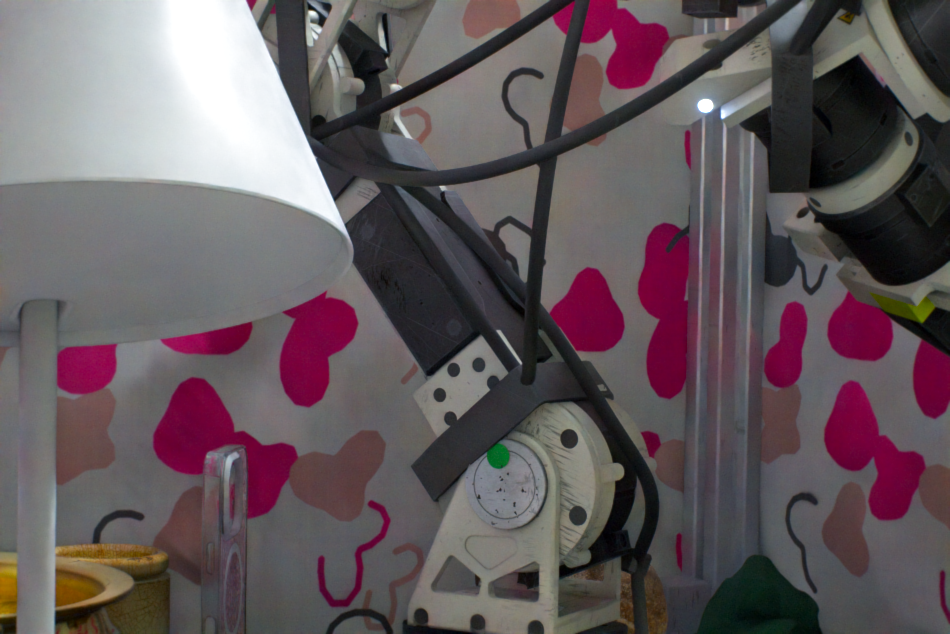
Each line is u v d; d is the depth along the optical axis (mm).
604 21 1516
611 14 1518
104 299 815
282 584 1398
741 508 1547
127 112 687
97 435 1328
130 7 713
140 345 1341
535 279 927
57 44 696
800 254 1515
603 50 1516
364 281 1032
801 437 1514
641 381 1542
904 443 1425
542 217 914
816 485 1500
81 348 1320
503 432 984
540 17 976
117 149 677
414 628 1018
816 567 1500
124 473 1338
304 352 1401
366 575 1430
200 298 825
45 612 826
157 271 786
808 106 916
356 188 1033
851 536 1469
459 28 1454
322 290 809
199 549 1366
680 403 1561
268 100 737
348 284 1416
